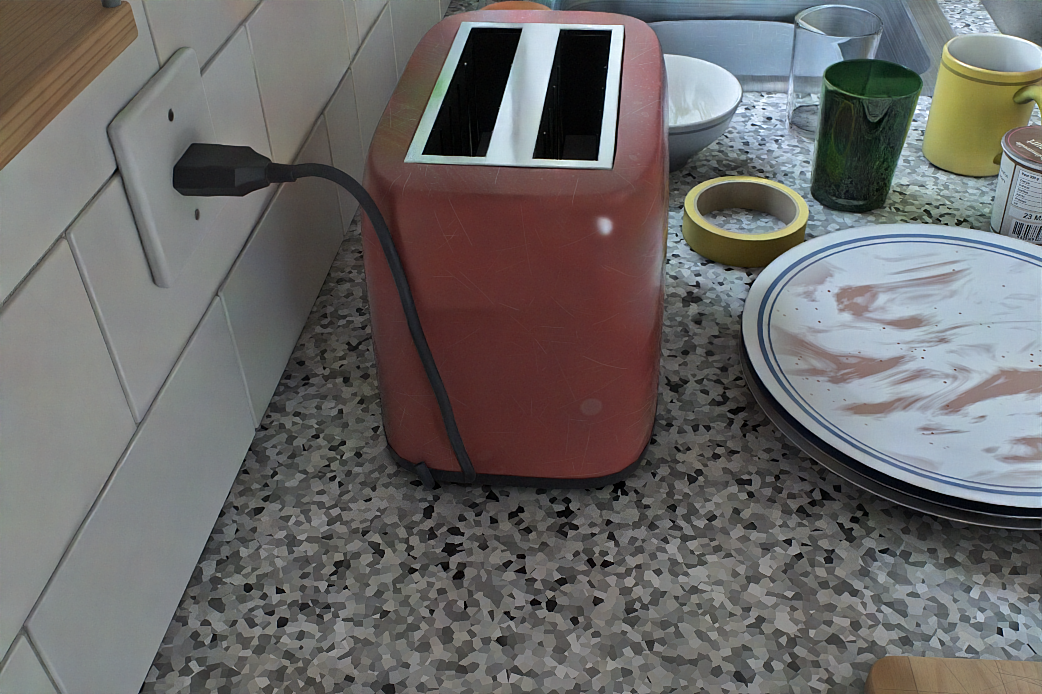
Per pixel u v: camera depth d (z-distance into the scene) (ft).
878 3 4.078
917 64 3.509
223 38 1.774
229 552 1.810
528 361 1.689
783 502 1.873
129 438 1.510
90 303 1.398
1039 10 9.510
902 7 3.765
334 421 2.070
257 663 1.631
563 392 1.723
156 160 1.483
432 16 3.548
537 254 1.566
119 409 1.475
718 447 1.987
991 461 1.809
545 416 1.761
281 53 2.063
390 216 1.585
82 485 1.383
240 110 1.866
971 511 1.761
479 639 1.657
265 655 1.643
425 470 1.862
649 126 1.711
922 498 1.739
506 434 1.797
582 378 1.703
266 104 1.995
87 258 1.365
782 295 2.182
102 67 0.944
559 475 1.848
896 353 2.069
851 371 2.029
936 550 1.778
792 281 2.221
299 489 1.926
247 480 1.947
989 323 2.139
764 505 1.868
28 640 1.293
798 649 1.629
